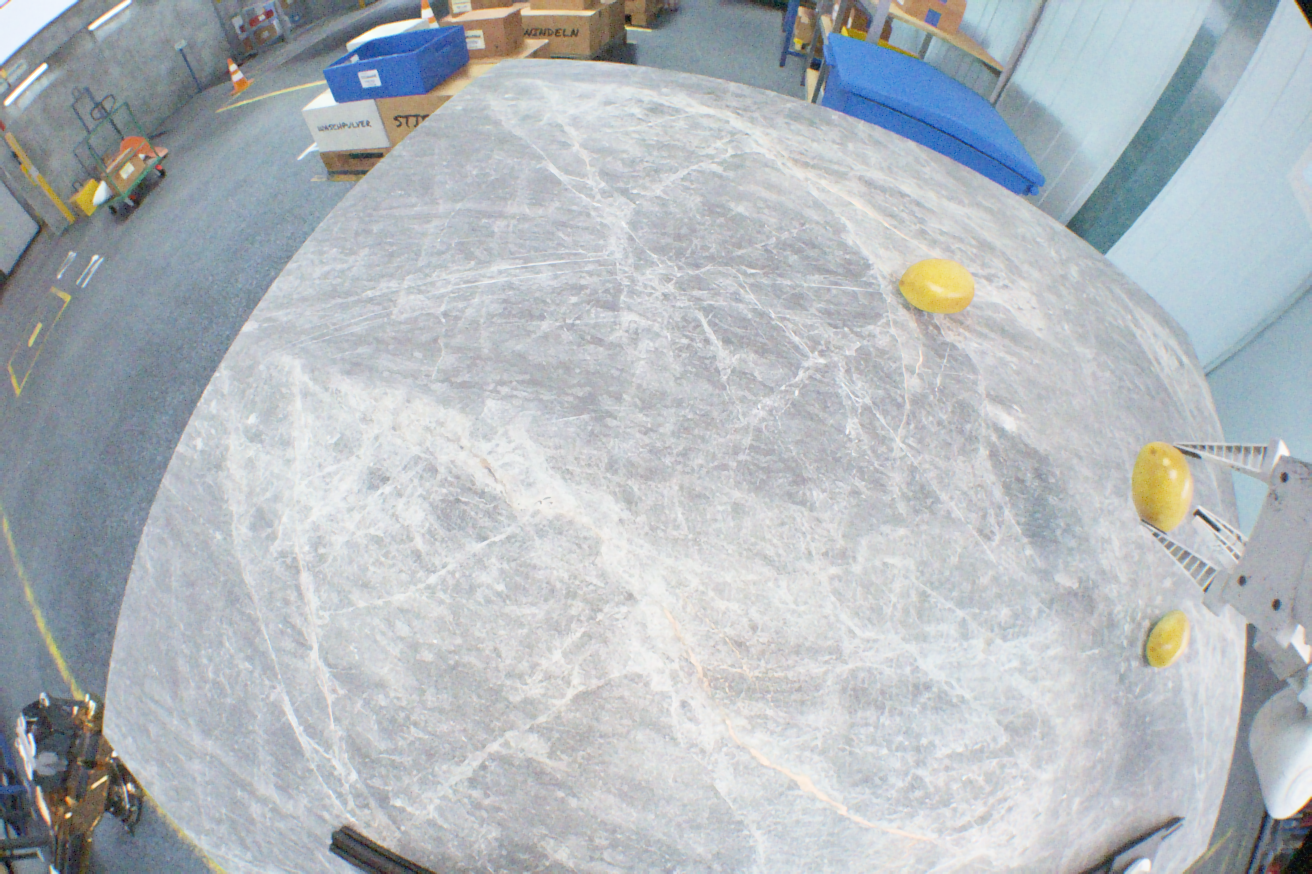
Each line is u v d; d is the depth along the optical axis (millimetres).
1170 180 454
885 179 503
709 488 315
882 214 463
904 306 397
